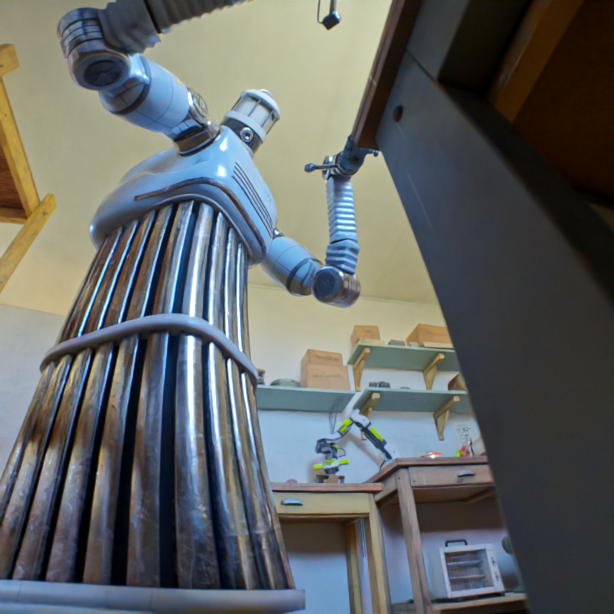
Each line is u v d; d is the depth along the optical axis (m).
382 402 2.422
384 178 2.380
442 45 0.233
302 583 1.789
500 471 0.148
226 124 1.042
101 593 0.295
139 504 0.351
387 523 2.069
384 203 2.531
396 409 2.518
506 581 1.934
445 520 2.129
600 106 0.251
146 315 0.572
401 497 1.735
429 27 0.253
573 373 0.120
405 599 1.807
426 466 1.789
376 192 2.462
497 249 0.169
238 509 0.384
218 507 0.374
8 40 1.649
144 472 0.375
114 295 0.602
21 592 0.322
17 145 1.582
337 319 3.042
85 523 0.378
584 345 0.116
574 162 0.289
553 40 0.200
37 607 0.288
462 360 0.188
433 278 0.227
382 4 1.614
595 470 0.105
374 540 1.621
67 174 2.264
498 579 1.554
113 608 0.284
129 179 0.842
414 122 0.272
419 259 2.940
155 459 0.383
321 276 0.900
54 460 0.425
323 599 1.753
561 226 0.133
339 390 2.279
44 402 0.506
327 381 2.345
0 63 1.315
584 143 0.275
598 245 0.130
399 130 0.300
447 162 0.221
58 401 0.502
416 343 2.647
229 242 0.759
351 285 0.892
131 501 0.355
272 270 0.986
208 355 0.522
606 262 0.123
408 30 0.288
